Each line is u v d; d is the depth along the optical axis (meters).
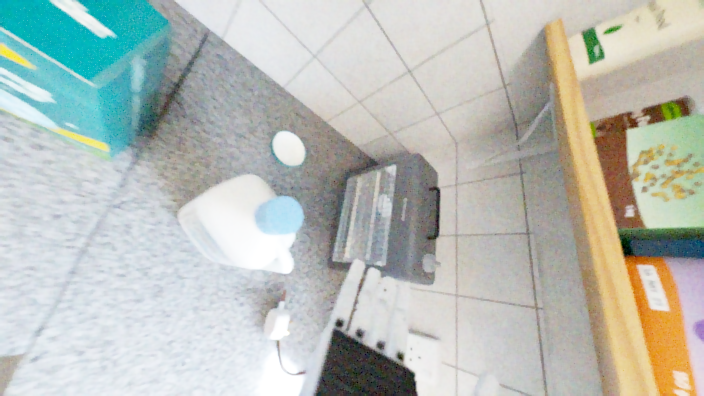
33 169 0.275
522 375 0.397
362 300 0.210
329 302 0.592
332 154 0.667
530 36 0.378
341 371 0.136
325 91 0.553
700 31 0.261
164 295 0.351
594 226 0.235
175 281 0.363
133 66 0.195
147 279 0.339
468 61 0.429
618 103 0.443
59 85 0.178
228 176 0.442
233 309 0.421
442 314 0.523
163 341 0.344
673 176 0.224
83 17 0.166
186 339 0.364
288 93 0.573
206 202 0.247
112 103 0.208
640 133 0.250
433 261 0.430
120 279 0.318
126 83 0.205
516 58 0.415
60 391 0.270
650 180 0.234
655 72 0.401
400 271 0.426
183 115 0.398
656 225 0.222
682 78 0.395
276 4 0.388
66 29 0.159
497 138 0.581
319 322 0.561
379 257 0.471
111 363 0.303
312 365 0.144
